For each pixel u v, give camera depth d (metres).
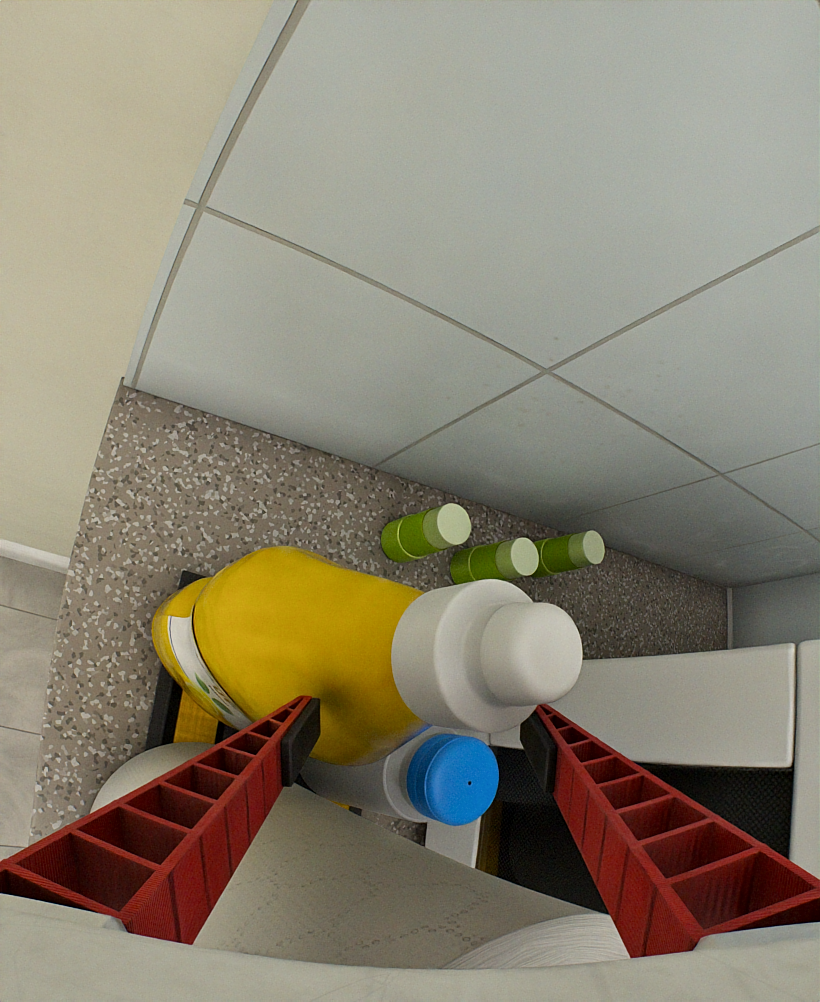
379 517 0.355
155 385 0.280
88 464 0.428
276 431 0.321
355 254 0.183
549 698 0.094
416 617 0.111
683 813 0.069
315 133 0.136
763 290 0.169
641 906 0.051
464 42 0.107
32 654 0.915
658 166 0.133
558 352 0.224
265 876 0.105
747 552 0.451
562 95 0.118
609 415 0.266
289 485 0.326
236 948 0.081
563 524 0.426
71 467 0.439
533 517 0.417
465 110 0.126
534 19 0.100
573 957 0.078
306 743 0.116
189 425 0.300
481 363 0.238
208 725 0.265
